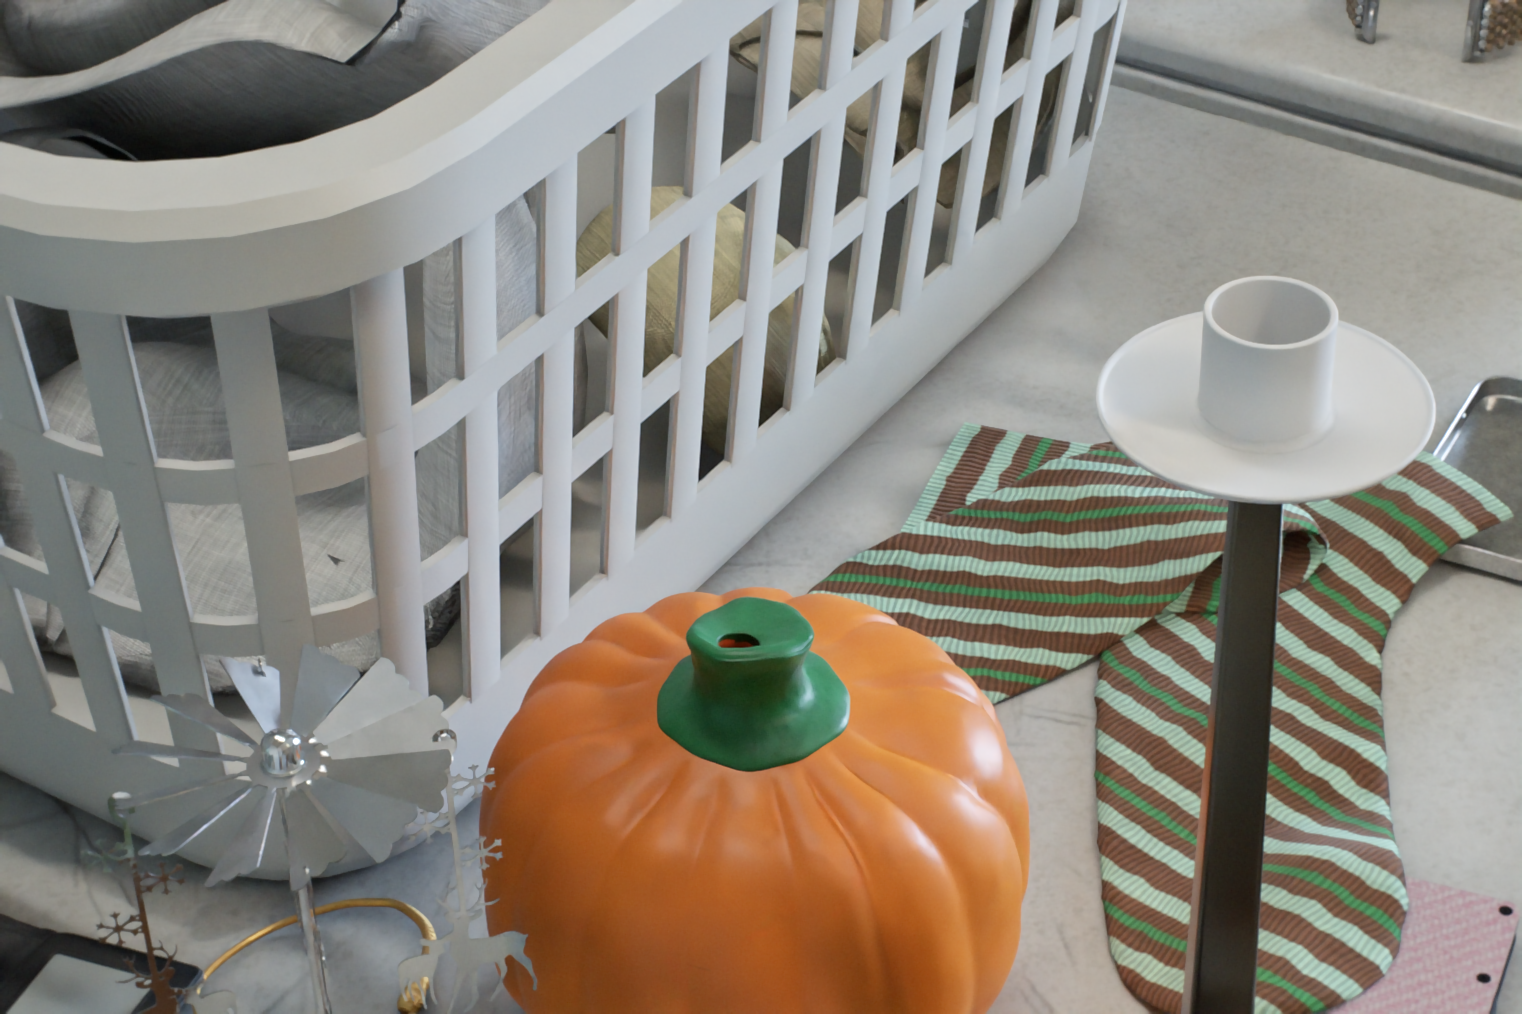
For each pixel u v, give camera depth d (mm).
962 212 1058
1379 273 1149
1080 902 902
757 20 1040
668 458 950
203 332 1090
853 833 780
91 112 1000
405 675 867
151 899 913
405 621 853
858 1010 781
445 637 996
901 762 797
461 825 934
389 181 721
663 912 773
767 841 777
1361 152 1269
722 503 992
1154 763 940
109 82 938
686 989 778
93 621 853
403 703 737
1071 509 1028
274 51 969
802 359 997
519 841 799
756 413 985
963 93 1156
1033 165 1194
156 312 718
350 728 729
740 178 906
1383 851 890
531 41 764
